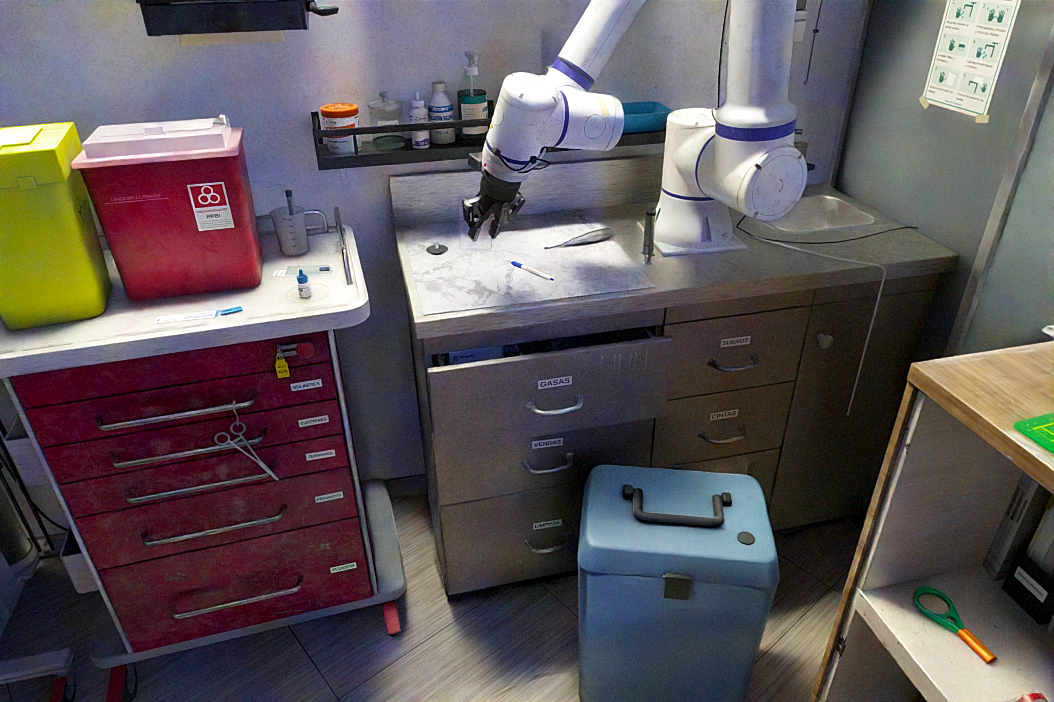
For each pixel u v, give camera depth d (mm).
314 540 1657
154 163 1307
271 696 1745
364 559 1729
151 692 1758
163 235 1380
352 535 1682
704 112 1658
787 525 2058
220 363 1379
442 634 1891
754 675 1778
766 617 1469
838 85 1990
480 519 1767
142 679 1788
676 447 1802
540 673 1790
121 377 1337
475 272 1612
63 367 1276
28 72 1533
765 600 1433
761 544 1429
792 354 1739
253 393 1419
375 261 1926
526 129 1240
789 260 1656
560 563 1913
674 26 1805
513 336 1528
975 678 1123
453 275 1600
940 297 1781
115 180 1307
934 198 1758
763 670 1789
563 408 1532
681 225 1687
